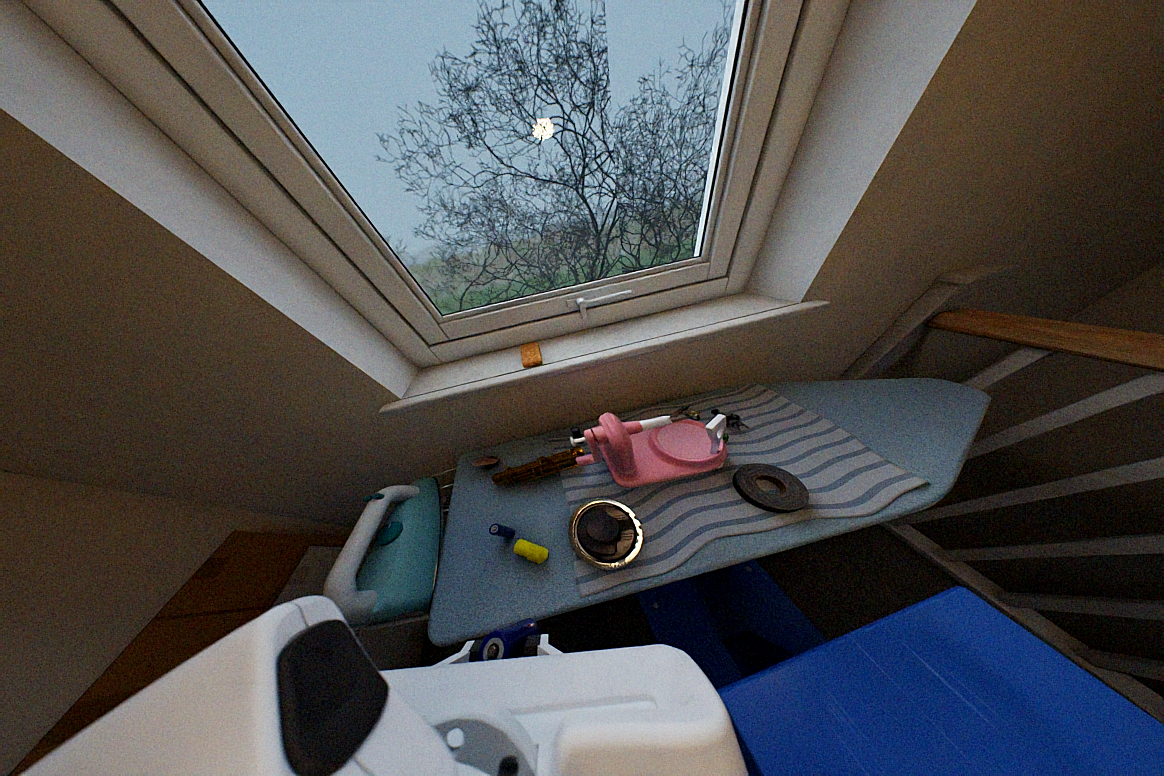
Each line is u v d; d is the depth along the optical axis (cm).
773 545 31.9
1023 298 67.9
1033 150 36.4
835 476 37.6
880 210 38.5
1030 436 52.5
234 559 59.3
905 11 27.4
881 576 78.3
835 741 21.4
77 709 38.3
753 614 75.8
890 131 31.5
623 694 9.5
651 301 57.7
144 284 26.6
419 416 52.0
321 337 35.6
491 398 52.6
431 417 53.1
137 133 24.8
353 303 44.3
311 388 41.1
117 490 49.4
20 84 19.0
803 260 46.7
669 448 42.0
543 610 30.7
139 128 25.1
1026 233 49.1
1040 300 70.7
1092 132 36.2
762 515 34.9
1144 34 28.6
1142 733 19.4
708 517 36.0
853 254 43.9
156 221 23.4
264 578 61.9
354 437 52.7
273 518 70.1
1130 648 99.3
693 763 6.7
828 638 69.8
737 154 40.2
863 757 20.6
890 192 36.6
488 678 10.7
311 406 44.0
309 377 39.5
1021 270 58.0
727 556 31.8
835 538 88.5
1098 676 56.3
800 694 23.7
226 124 27.9
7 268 23.6
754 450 43.9
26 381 31.3
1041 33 26.6
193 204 27.0
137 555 48.6
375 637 74.5
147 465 46.3
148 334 30.2
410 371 54.2
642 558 33.3
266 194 32.1
